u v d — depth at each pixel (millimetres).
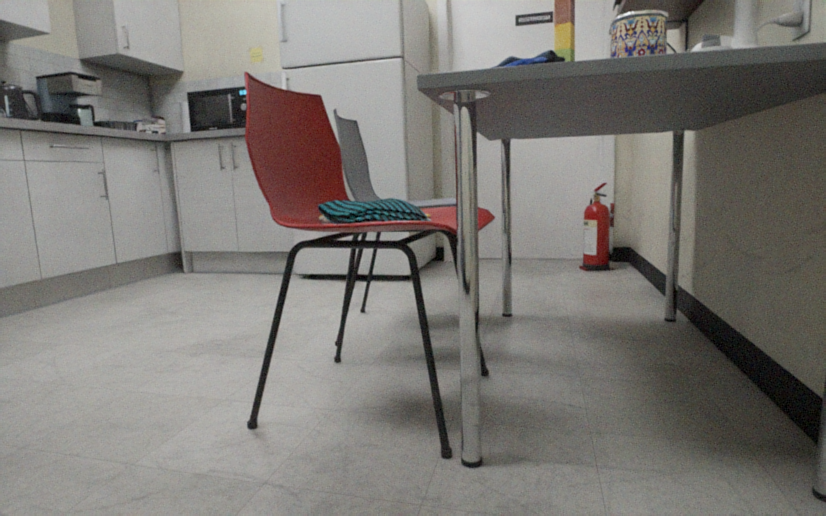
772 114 1164
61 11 2995
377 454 996
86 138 2552
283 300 1082
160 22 3372
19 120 2172
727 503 805
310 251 2799
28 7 2475
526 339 1674
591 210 2783
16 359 1638
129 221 2834
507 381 1333
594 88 839
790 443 973
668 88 856
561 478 894
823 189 951
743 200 1338
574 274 2748
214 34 3511
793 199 1068
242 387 1352
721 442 990
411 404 1216
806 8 994
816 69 717
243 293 2554
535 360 1479
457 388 1300
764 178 1210
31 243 2273
